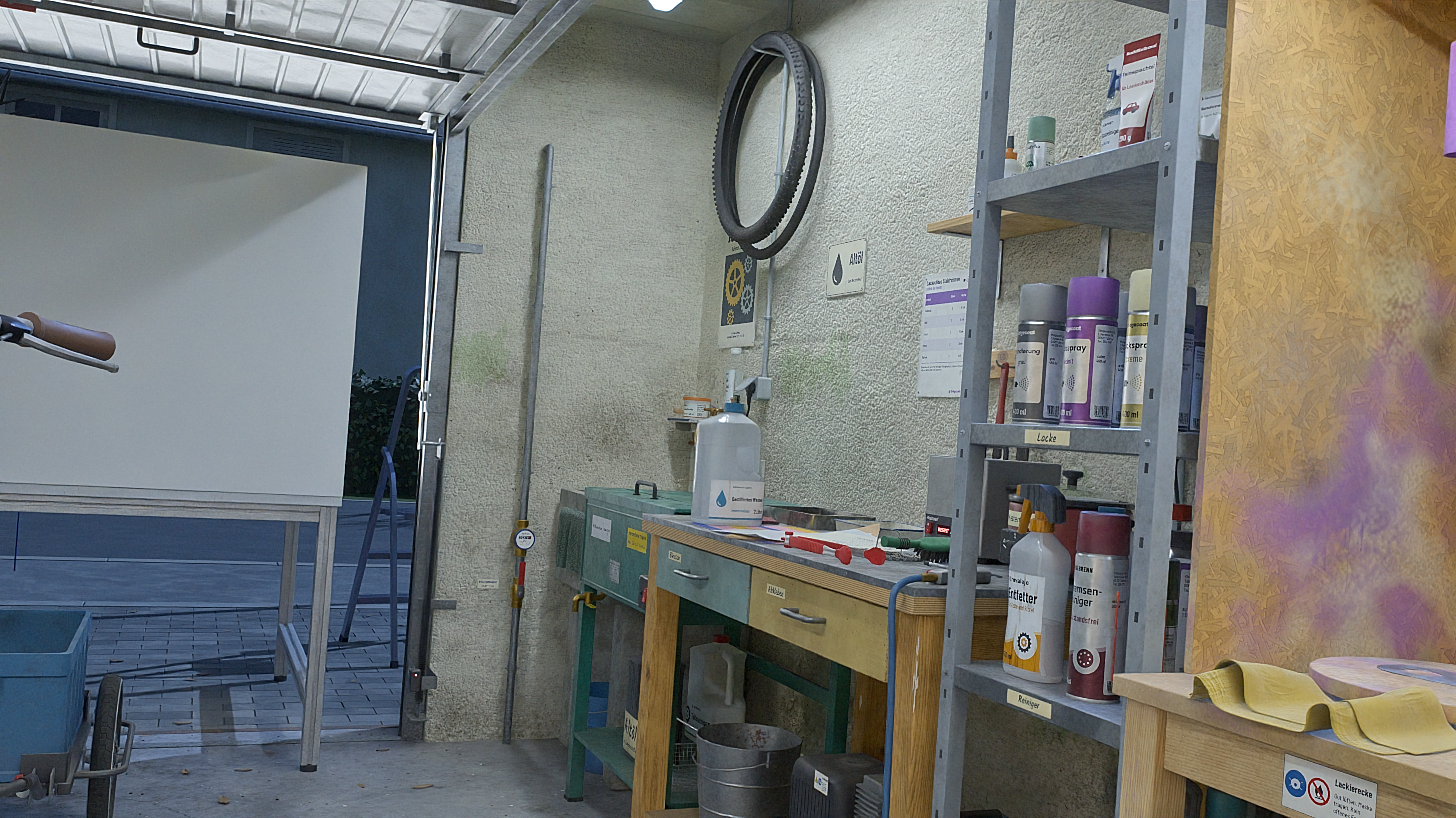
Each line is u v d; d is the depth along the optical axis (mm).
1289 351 1429
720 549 2414
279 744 3882
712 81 4384
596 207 4224
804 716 3455
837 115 3532
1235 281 1396
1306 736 1114
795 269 3707
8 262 3277
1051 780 2472
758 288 3948
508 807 3422
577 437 4213
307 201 3570
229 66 3778
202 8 3226
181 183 3439
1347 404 1467
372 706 4458
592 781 3725
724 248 4222
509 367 4116
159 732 3915
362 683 4813
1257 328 1410
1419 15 1504
